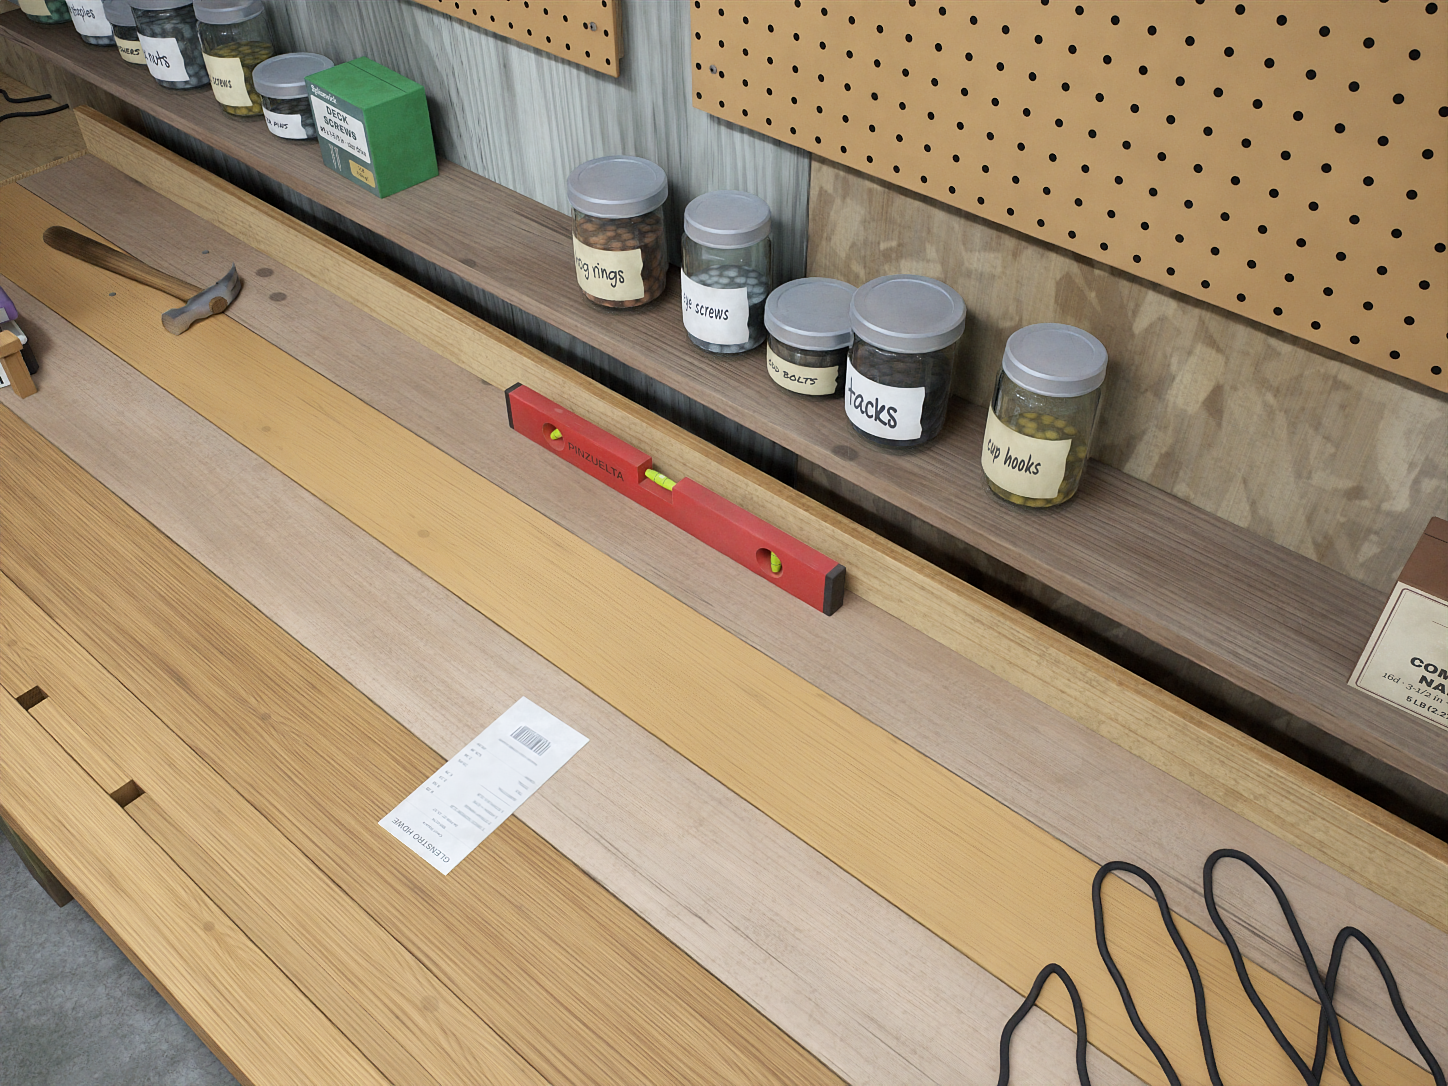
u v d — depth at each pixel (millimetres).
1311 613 916
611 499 1357
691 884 1020
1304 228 809
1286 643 896
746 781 1092
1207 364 931
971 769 1100
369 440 1431
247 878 1026
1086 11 829
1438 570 805
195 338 1579
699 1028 933
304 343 1570
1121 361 979
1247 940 982
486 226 1320
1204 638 899
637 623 1226
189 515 1342
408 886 1020
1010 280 1008
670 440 1323
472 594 1256
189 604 1248
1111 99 849
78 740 1128
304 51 1508
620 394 1447
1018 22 865
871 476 1031
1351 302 814
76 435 1441
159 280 1637
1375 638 833
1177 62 807
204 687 1171
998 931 988
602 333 1178
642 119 1189
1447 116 722
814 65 997
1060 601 1157
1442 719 835
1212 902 998
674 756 1112
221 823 1064
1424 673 825
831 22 965
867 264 1098
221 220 1756
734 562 1286
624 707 1151
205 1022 939
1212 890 1013
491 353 1468
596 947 981
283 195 1729
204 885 1022
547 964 971
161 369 1532
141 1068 1810
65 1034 1847
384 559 1292
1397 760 835
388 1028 935
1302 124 777
